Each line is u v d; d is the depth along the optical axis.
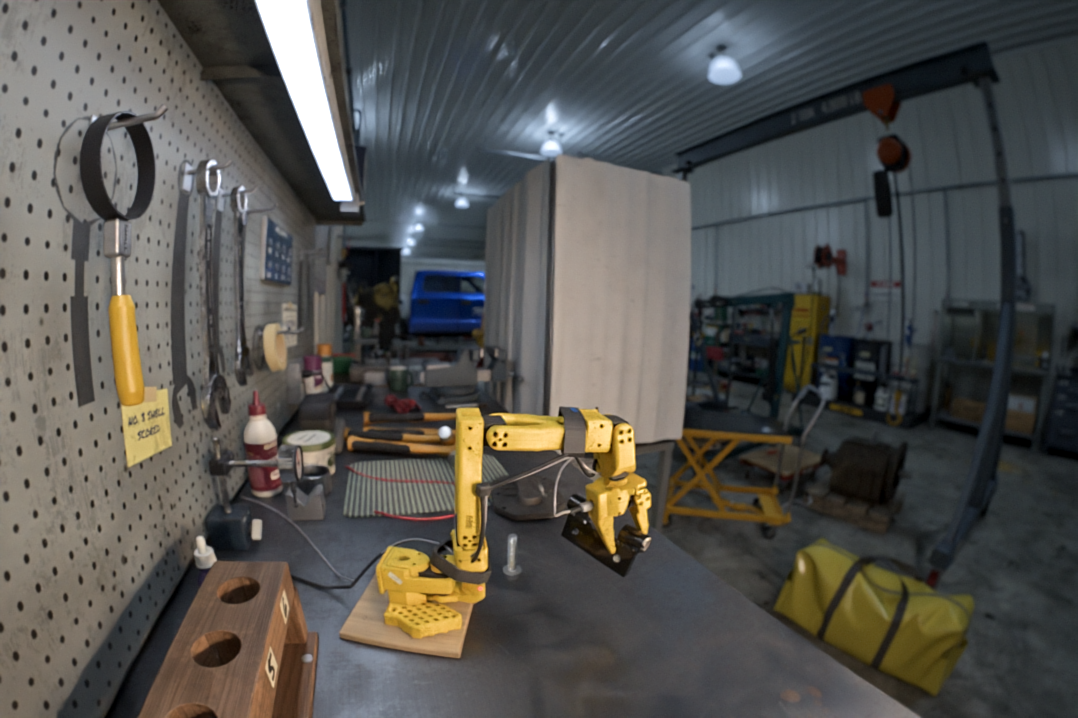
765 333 6.869
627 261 1.469
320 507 0.611
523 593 0.473
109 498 0.263
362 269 8.337
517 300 1.732
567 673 0.338
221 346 0.604
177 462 0.418
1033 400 2.387
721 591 0.453
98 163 0.200
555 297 1.378
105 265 0.275
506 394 1.827
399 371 1.643
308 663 0.304
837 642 1.041
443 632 0.382
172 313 0.426
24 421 0.166
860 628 0.972
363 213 1.453
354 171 0.957
